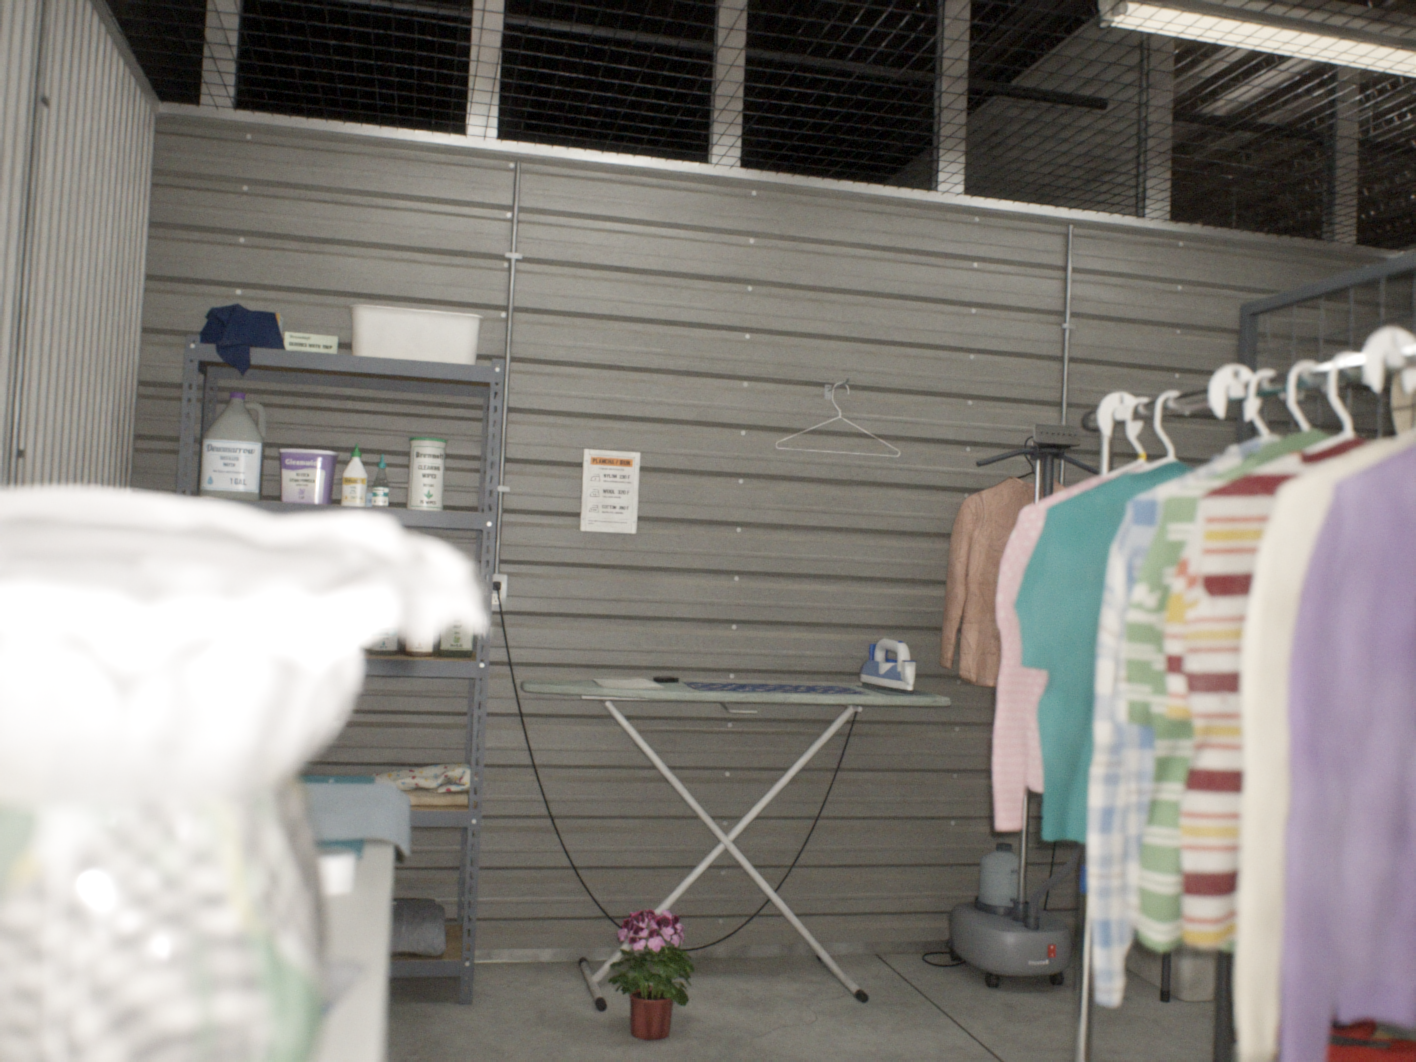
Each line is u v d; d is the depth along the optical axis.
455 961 3.439
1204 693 1.662
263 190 3.739
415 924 3.469
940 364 4.189
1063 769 2.090
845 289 4.123
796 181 4.087
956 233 4.212
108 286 3.214
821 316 4.098
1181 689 1.663
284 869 0.947
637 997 3.283
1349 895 1.411
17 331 2.489
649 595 3.953
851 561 4.104
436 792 3.506
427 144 3.830
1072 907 4.255
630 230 3.985
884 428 4.140
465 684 3.821
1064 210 4.300
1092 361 4.323
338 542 1.221
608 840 3.909
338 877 1.702
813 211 4.101
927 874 4.158
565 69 5.749
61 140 2.742
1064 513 2.096
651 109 6.267
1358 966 1.410
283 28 5.288
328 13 5.303
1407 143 6.101
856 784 4.091
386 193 3.804
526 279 3.889
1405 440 1.549
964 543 3.859
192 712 0.859
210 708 0.865
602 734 3.912
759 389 4.066
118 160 3.237
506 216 3.897
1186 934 1.657
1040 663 2.076
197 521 1.260
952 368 4.198
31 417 2.654
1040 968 3.747
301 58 5.616
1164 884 1.736
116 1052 0.833
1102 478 2.205
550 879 3.878
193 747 0.866
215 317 3.443
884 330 4.147
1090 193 4.815
